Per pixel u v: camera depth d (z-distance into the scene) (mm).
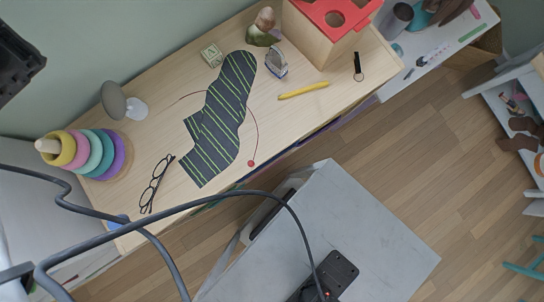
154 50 497
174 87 507
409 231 442
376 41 519
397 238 440
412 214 1315
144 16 405
